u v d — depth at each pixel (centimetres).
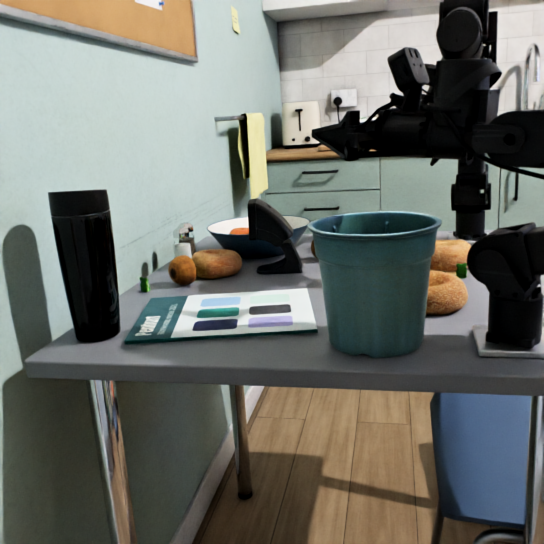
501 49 252.2
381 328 69.4
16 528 81.0
